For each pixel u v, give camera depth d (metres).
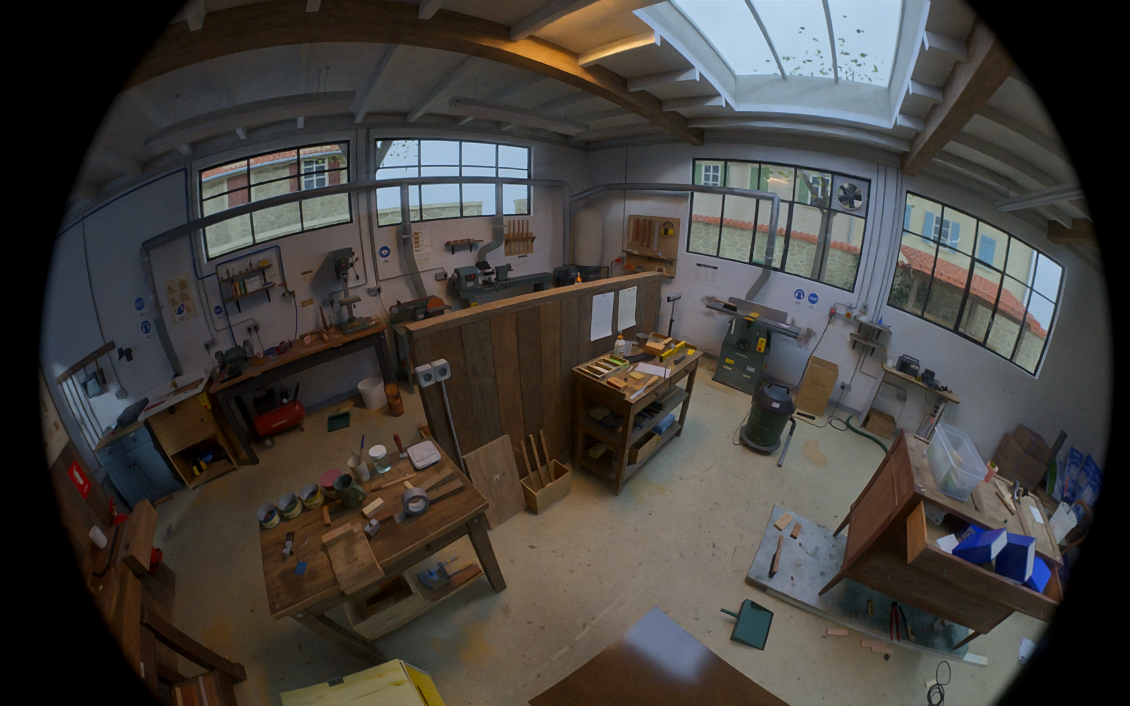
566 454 2.245
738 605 1.233
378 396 2.746
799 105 1.658
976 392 1.502
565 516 1.854
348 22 0.551
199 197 1.098
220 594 0.749
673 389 2.422
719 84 1.739
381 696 0.561
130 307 0.758
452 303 3.586
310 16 0.406
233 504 1.376
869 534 0.942
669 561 1.543
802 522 1.592
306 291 2.264
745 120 2.188
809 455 2.254
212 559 0.911
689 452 2.399
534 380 1.740
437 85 1.733
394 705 0.548
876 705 0.422
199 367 1.402
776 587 1.229
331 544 0.729
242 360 1.695
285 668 0.617
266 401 1.973
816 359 2.886
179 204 0.931
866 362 2.531
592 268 4.393
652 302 2.409
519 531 1.733
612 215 4.330
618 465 1.893
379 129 2.129
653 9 0.991
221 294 1.552
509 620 1.218
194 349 1.454
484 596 1.326
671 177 3.479
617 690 0.666
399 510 0.933
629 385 1.774
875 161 1.717
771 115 1.949
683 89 1.878
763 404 2.206
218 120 0.596
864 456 2.148
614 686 0.680
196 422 1.309
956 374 1.692
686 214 3.553
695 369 2.271
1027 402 0.907
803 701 0.645
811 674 0.760
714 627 1.144
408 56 1.188
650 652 0.788
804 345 3.048
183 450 1.323
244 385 1.645
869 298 2.328
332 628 0.653
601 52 1.350
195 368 1.492
